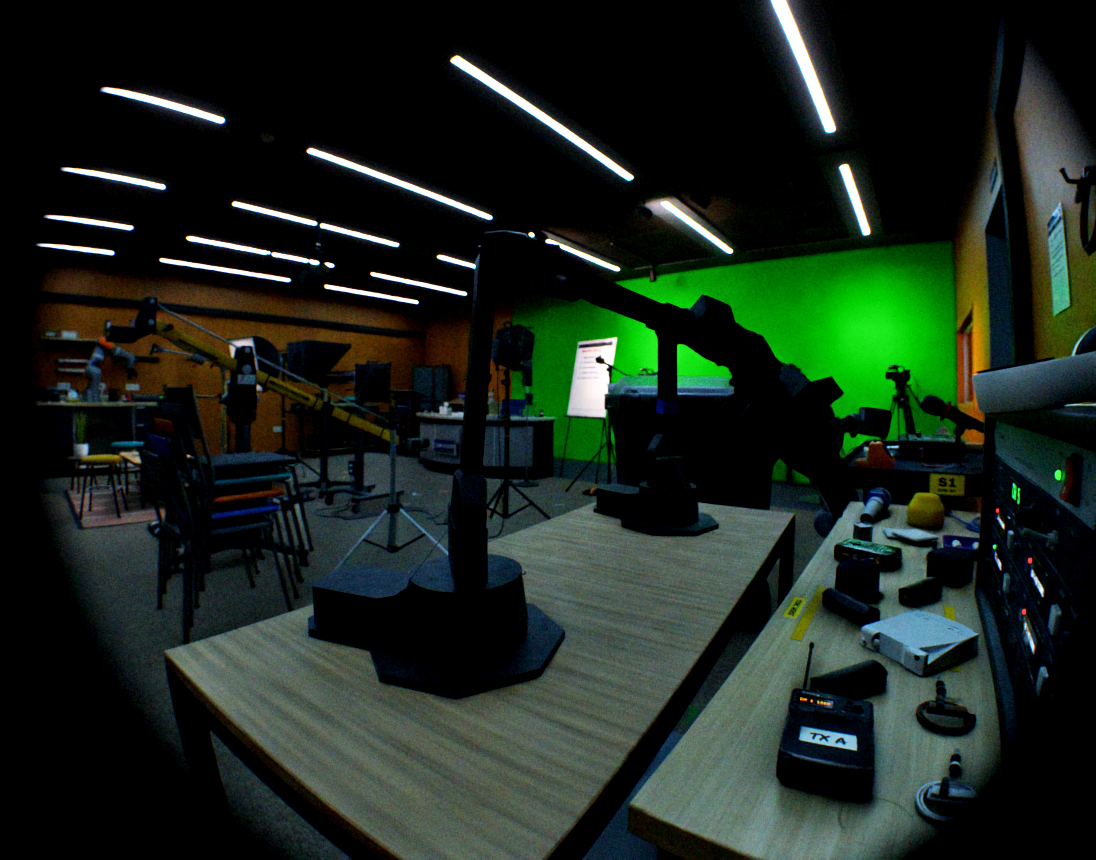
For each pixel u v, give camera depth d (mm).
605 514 1129
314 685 433
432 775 330
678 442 1068
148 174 3448
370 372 4640
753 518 1107
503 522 3705
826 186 3965
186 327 6606
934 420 5115
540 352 8333
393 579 578
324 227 4985
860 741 311
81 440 4298
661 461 1037
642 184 3996
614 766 347
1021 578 390
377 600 521
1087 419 216
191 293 6648
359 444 4522
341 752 345
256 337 5072
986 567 589
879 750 334
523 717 406
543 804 308
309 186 4000
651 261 6368
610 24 2197
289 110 2828
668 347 1064
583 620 599
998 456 556
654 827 287
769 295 6176
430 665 469
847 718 340
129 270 5951
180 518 1865
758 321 6253
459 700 427
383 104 2842
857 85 2562
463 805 303
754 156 3509
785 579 1134
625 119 3062
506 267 508
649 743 399
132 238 4992
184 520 1972
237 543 2865
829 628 545
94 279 5578
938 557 662
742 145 3353
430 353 10018
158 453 2018
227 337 7089
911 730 352
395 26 2136
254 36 2123
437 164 3691
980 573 593
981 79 2217
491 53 2411
